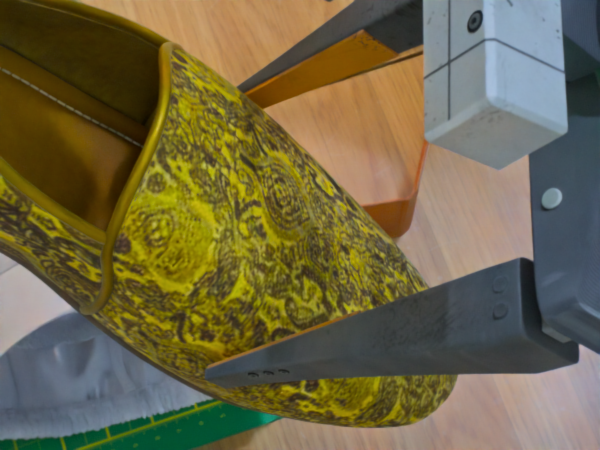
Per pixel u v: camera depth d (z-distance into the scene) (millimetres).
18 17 480
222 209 461
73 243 444
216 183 460
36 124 486
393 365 429
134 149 518
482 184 884
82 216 491
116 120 514
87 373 839
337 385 508
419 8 468
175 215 449
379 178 889
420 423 829
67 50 495
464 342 399
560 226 384
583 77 397
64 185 488
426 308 414
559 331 385
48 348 845
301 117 908
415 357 417
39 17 477
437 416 830
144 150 440
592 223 379
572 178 387
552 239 385
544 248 385
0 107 477
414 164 892
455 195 882
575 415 826
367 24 478
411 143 897
